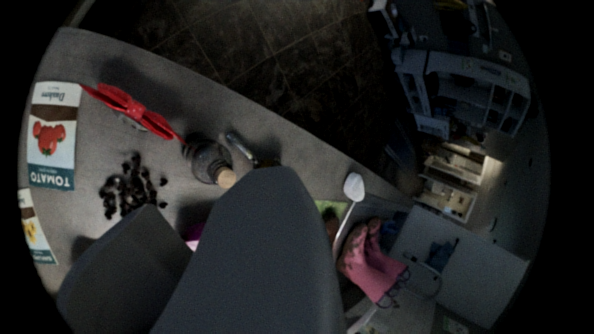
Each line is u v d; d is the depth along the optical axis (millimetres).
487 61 1246
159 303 55
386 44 1909
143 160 177
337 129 1835
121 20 511
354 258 577
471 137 3175
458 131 2900
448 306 892
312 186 376
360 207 583
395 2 1440
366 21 1580
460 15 978
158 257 64
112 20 475
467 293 820
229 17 887
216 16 843
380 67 1989
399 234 1360
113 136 149
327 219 414
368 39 1690
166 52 773
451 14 1061
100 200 154
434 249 1100
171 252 75
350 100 1817
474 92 1811
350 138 2034
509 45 687
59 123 100
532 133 1149
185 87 181
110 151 150
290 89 1338
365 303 832
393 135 2820
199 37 843
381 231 771
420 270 1159
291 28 1149
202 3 762
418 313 805
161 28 701
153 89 160
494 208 2674
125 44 123
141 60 141
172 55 799
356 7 1430
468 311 745
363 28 1588
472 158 5788
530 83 702
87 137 129
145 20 628
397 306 854
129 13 536
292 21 1131
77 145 123
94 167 142
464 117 2340
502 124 1644
